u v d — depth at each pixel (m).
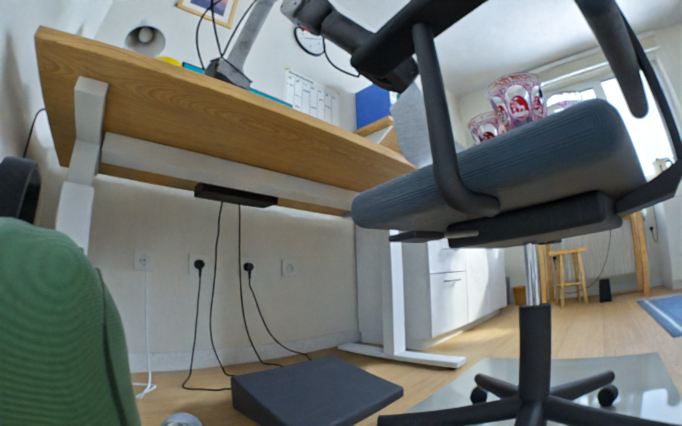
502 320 1.848
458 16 0.337
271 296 1.319
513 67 2.873
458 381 0.862
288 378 0.765
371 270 1.632
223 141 0.699
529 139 0.282
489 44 2.567
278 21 1.665
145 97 0.482
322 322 1.488
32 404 0.053
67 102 0.440
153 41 0.801
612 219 0.338
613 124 0.210
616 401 0.453
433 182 0.394
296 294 1.416
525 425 0.332
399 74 0.542
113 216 0.906
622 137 0.210
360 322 1.624
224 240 1.216
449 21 0.347
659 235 1.740
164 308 0.976
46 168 0.713
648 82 0.298
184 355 0.981
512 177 0.305
